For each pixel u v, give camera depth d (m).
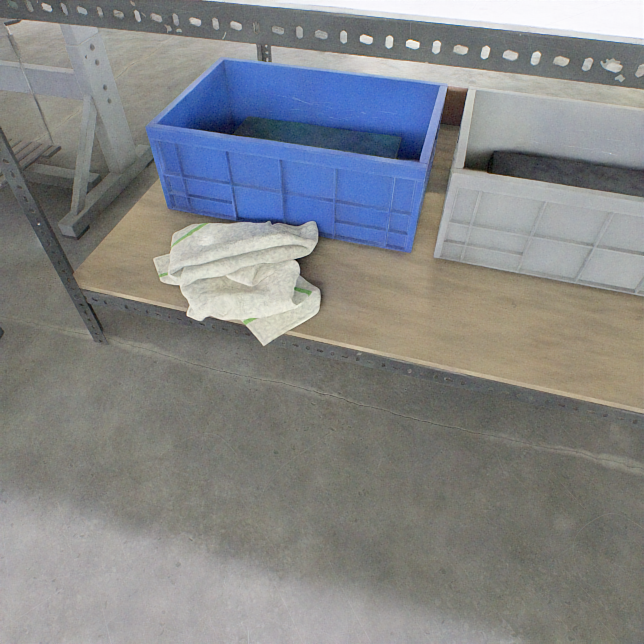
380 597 0.819
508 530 0.892
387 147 1.204
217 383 1.103
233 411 1.055
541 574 0.843
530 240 0.979
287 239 1.041
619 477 0.959
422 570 0.847
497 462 0.980
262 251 1.026
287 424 1.035
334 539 0.881
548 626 0.791
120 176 1.567
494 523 0.900
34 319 1.228
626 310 0.985
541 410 1.060
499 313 0.978
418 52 0.519
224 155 1.048
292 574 0.842
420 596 0.820
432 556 0.862
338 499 0.929
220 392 1.087
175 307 0.992
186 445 1.002
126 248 1.105
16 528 0.889
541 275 1.035
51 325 1.215
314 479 0.955
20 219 1.501
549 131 1.181
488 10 0.503
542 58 0.491
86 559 0.855
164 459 0.981
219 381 1.107
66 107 2.000
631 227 0.913
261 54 1.780
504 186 0.910
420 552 0.866
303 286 1.004
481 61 0.508
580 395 0.851
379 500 0.928
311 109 1.308
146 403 1.068
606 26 0.475
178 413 1.051
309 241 1.059
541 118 1.165
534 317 0.971
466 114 1.074
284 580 0.836
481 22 0.483
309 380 1.110
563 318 0.970
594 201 0.883
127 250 1.101
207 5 0.542
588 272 1.011
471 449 0.999
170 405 1.065
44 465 0.971
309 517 0.907
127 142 1.567
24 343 1.177
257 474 0.962
